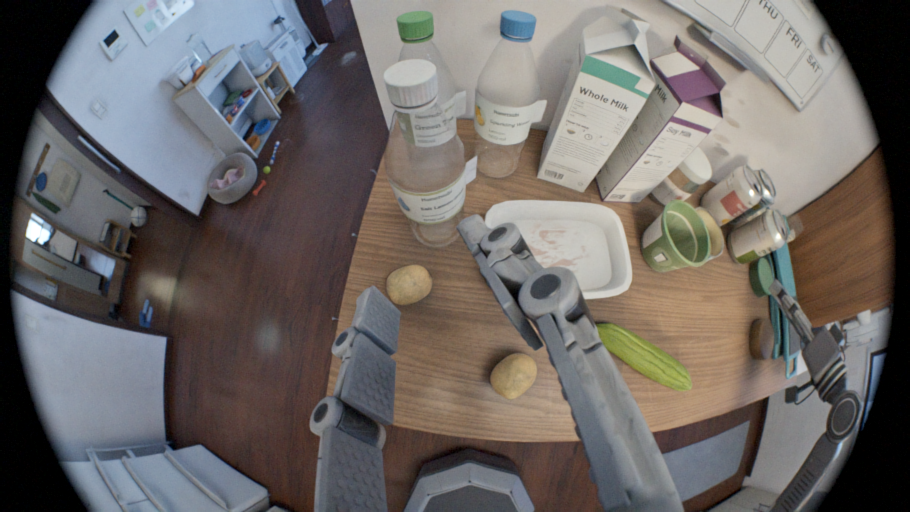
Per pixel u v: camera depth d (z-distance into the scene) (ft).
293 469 2.980
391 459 3.121
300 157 4.851
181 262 4.206
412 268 0.862
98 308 2.756
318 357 3.615
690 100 0.475
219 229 4.409
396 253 1.033
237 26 3.401
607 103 0.644
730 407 0.722
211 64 2.732
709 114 0.486
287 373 3.523
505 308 0.227
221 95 3.969
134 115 1.872
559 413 0.825
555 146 0.914
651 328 0.901
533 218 1.041
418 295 0.864
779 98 0.400
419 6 0.703
